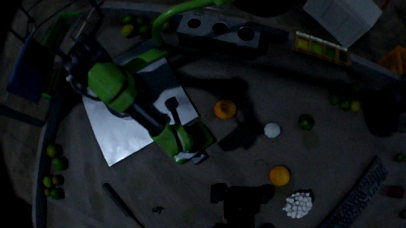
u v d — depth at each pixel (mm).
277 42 864
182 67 806
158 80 763
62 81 668
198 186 694
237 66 834
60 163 595
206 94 788
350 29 1616
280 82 837
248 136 764
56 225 543
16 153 1137
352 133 818
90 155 665
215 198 630
